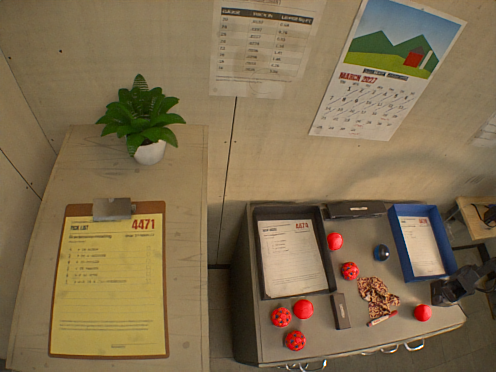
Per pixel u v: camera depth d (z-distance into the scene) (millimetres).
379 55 583
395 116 752
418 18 498
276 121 758
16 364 369
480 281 2001
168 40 534
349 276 946
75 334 423
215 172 936
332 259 1027
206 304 497
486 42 533
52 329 418
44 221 533
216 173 941
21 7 412
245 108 712
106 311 457
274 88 662
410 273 976
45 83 573
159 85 628
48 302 446
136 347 432
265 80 640
